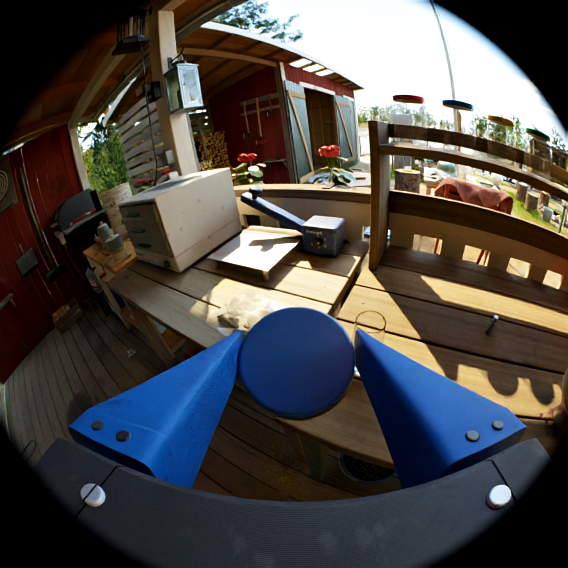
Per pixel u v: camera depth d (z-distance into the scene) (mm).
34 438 681
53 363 1313
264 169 4052
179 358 1009
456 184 1056
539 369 233
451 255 562
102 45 484
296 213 752
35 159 1096
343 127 5020
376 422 266
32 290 1431
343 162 5423
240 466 808
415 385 73
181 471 52
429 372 80
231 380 117
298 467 788
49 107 842
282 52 2295
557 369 205
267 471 784
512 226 387
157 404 63
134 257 903
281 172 3923
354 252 621
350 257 603
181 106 662
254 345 135
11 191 948
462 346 329
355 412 285
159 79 618
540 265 383
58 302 1749
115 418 51
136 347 1450
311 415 112
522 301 366
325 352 129
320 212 705
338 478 723
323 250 604
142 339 1512
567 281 331
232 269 629
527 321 320
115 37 503
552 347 245
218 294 545
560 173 218
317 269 577
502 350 294
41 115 857
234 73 2781
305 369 125
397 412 70
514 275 441
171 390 73
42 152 1141
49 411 918
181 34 759
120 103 2091
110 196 1012
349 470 633
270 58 2544
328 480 722
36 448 623
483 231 462
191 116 3517
